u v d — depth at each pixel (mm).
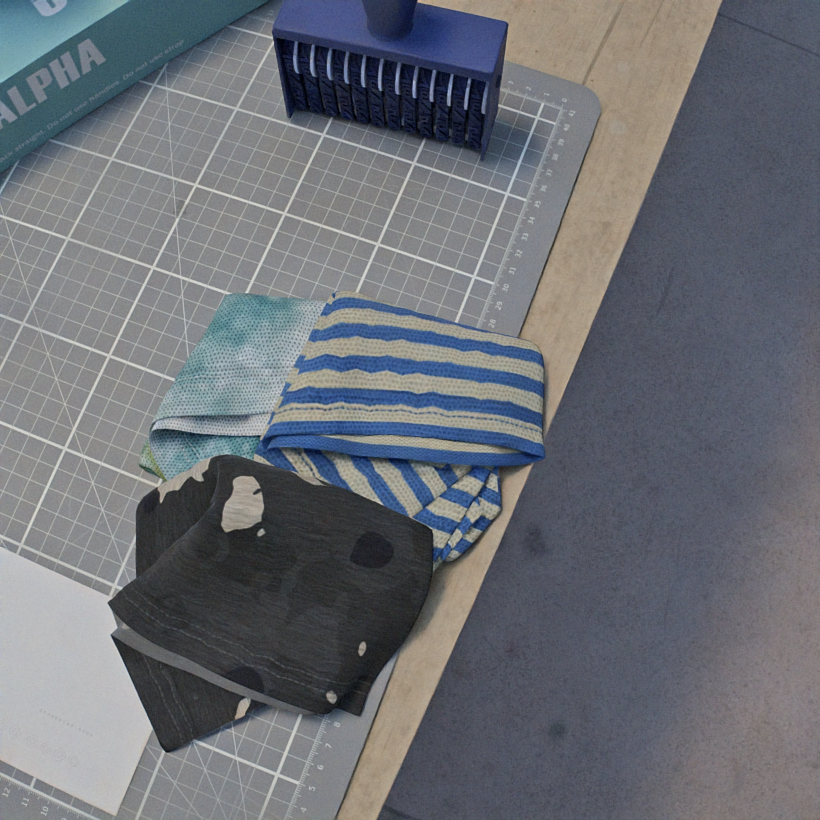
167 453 465
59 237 515
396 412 461
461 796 1189
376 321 464
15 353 495
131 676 440
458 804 1186
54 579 461
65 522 470
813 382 1353
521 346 486
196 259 511
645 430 1329
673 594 1265
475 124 504
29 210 519
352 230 517
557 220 520
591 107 542
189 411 457
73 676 448
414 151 531
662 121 543
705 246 1411
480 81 471
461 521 464
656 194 1435
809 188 1444
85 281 507
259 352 473
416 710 450
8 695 444
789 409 1341
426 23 462
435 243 515
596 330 1370
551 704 1223
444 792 1190
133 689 447
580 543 1284
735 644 1246
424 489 464
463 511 464
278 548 428
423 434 459
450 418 463
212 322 476
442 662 456
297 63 484
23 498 473
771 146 1465
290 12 463
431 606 464
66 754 437
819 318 1381
